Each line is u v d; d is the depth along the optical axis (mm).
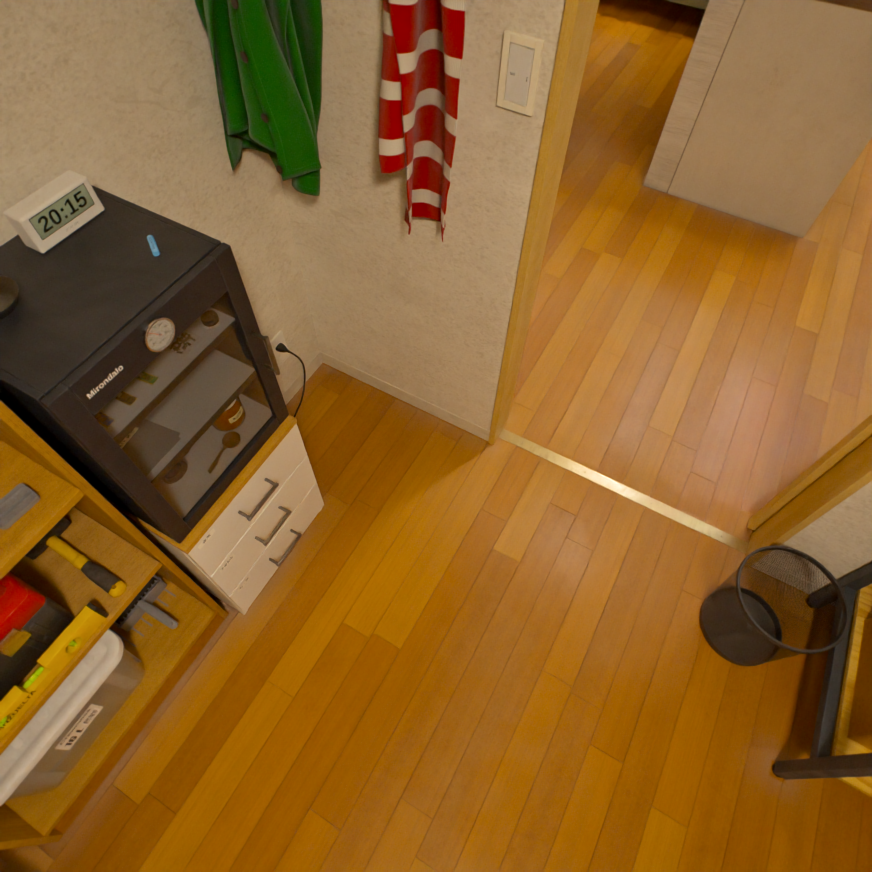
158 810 1365
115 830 1343
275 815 1363
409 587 1665
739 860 1333
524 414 1997
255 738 1449
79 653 1117
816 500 1420
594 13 940
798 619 1633
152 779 1398
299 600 1639
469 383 1742
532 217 1175
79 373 783
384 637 1588
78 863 1310
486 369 1648
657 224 2561
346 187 1385
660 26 3600
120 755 1424
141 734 1449
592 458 1907
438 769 1420
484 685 1526
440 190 1218
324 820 1360
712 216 2599
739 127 2331
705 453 1925
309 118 1173
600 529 1772
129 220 955
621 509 1809
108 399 839
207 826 1349
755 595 1646
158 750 1431
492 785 1404
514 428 1965
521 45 939
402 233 1408
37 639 1071
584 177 2738
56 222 901
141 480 979
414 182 1223
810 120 2196
